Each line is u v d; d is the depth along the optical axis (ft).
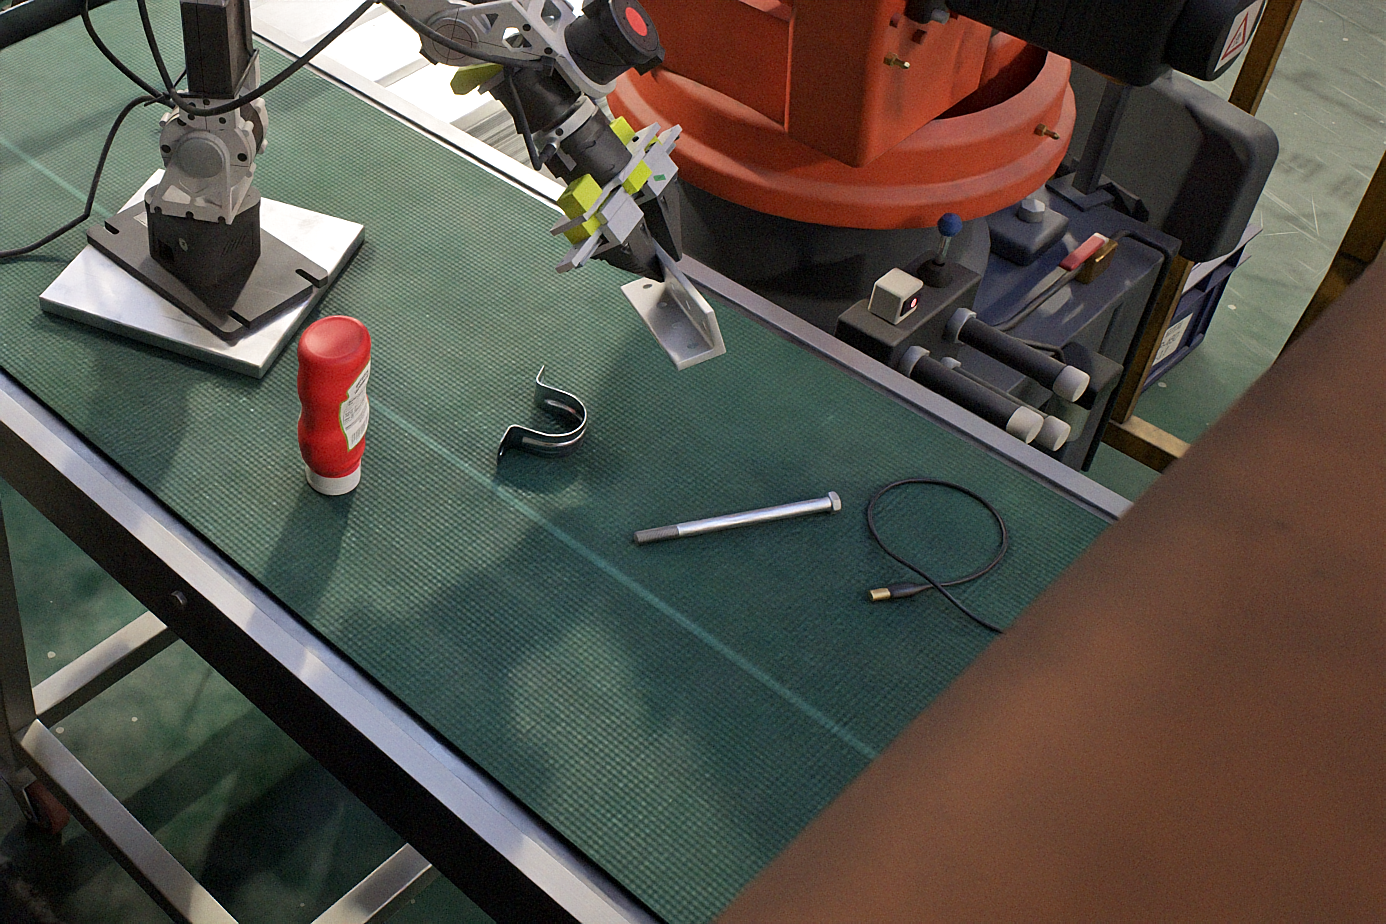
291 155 5.929
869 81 5.092
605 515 4.617
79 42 6.522
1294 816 0.375
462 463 4.775
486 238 5.554
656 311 4.691
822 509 4.584
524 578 4.451
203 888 6.121
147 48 6.481
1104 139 6.591
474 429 4.878
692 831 3.873
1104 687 0.402
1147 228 6.618
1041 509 4.609
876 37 4.979
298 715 4.327
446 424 4.895
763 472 4.730
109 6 6.729
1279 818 0.374
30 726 6.665
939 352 5.704
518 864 3.831
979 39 5.463
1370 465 0.456
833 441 4.819
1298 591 0.423
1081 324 6.193
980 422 4.887
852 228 5.899
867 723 4.090
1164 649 0.410
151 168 5.882
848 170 5.557
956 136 5.509
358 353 4.376
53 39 6.542
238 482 4.732
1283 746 0.389
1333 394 0.477
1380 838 0.370
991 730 0.393
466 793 3.974
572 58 4.518
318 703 4.210
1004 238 6.442
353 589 4.432
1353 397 0.476
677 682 4.190
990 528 4.560
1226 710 0.396
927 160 5.521
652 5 5.781
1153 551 0.434
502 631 4.319
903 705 4.128
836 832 0.373
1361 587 0.424
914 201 5.558
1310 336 0.495
